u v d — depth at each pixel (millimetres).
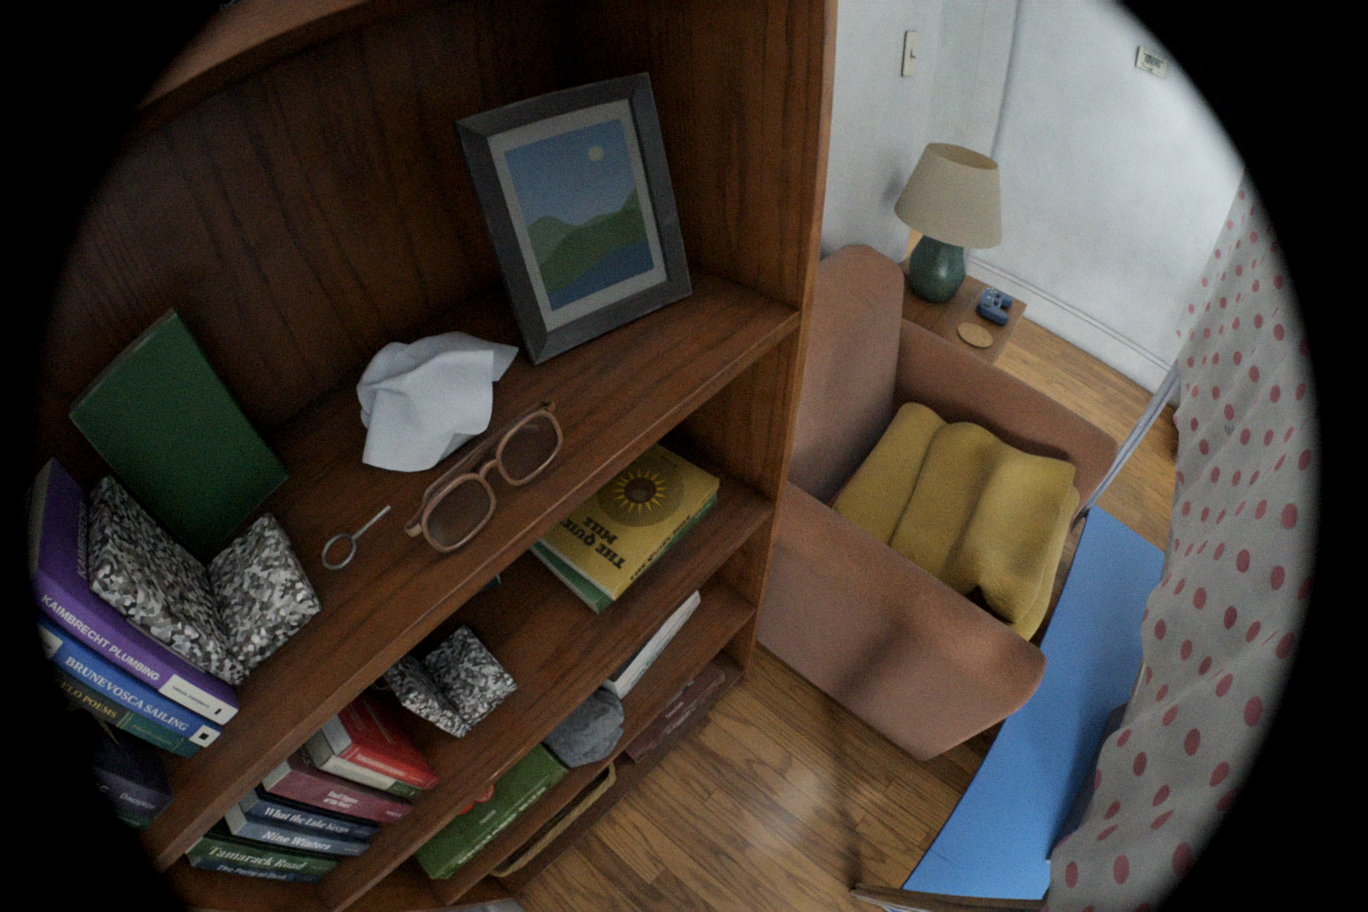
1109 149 1426
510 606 638
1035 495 986
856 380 1067
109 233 221
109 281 239
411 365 390
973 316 1291
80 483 275
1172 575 436
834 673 1056
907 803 1060
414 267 469
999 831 806
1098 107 1346
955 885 755
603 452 382
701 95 390
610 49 411
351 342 457
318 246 381
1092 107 1366
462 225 483
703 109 400
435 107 386
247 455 347
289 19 100
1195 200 1246
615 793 1063
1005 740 926
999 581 850
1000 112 1679
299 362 423
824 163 373
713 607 966
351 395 449
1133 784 305
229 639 271
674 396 414
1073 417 991
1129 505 1511
